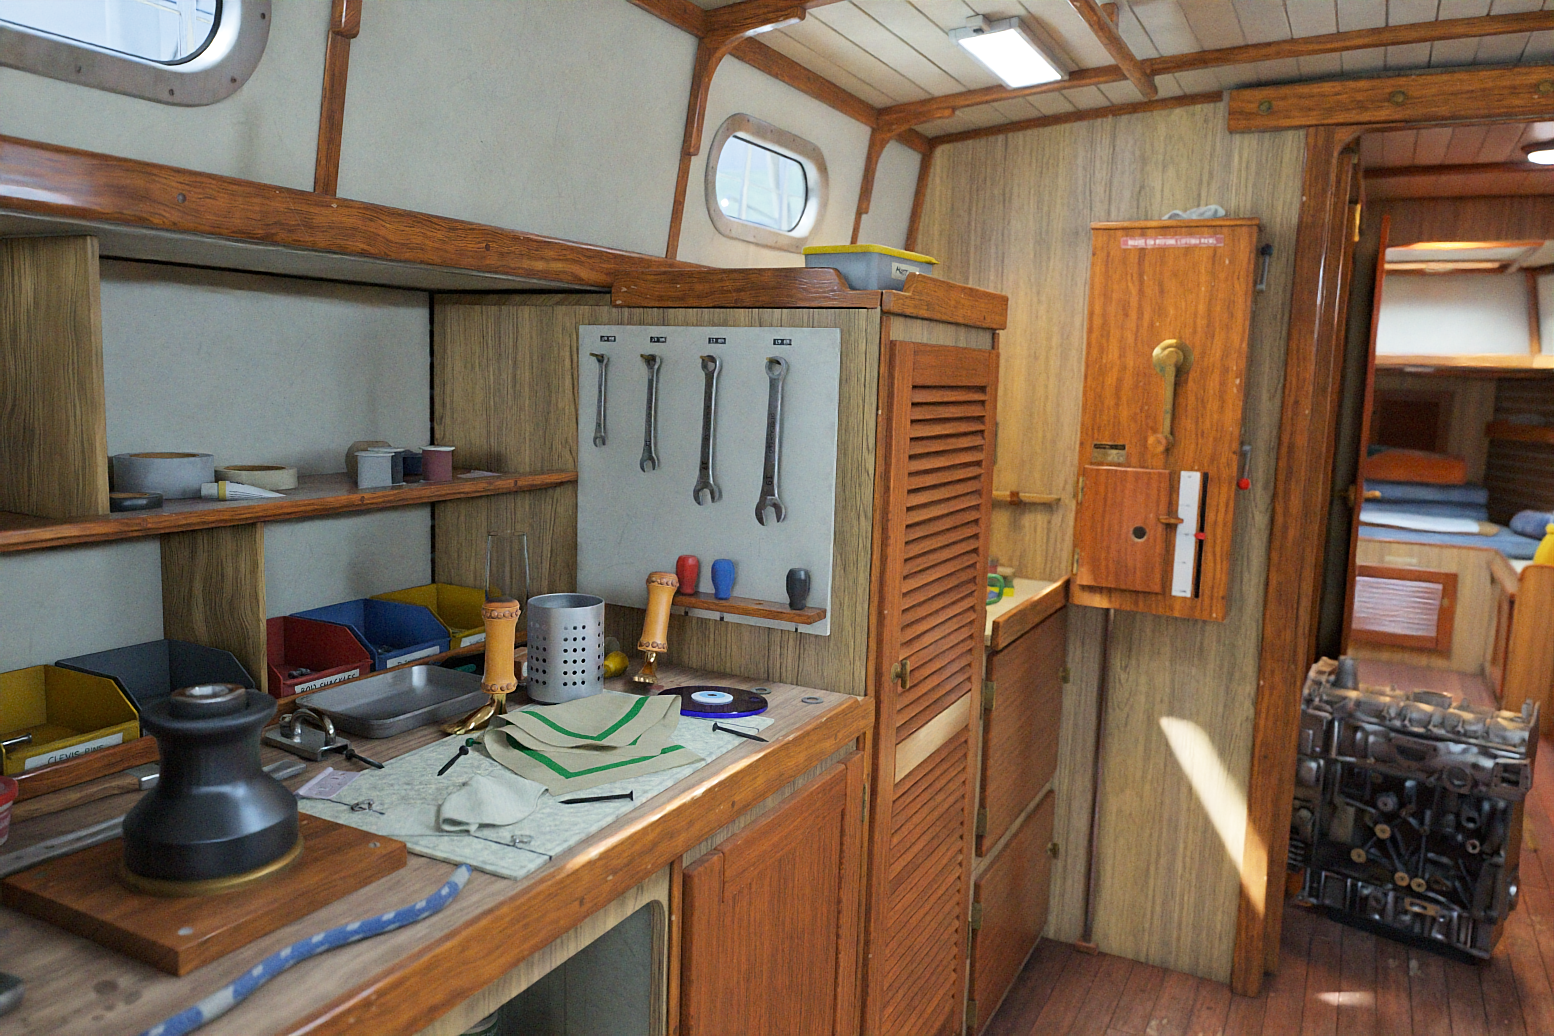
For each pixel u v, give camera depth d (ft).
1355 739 9.004
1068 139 8.294
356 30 3.994
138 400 4.762
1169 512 7.810
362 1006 2.536
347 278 5.500
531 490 5.983
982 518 6.412
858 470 5.108
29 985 2.632
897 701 5.493
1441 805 8.709
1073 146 8.282
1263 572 7.966
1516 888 8.543
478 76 4.628
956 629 6.264
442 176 4.588
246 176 3.830
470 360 6.090
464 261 4.689
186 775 2.996
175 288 4.865
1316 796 9.247
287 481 4.942
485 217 4.855
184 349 4.926
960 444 5.965
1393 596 18.133
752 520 5.349
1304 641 8.174
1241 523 8.002
